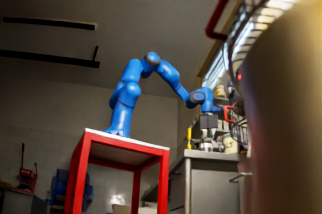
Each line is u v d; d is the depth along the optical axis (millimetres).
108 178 3798
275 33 345
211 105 1707
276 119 315
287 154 280
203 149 1294
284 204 262
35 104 4124
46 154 3750
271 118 327
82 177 988
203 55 3546
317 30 277
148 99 4662
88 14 3089
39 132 3899
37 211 3140
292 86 295
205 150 1285
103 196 3639
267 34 362
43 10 2993
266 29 362
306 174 242
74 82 4468
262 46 373
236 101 1092
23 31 3317
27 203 2854
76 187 957
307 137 255
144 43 3552
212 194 1190
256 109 377
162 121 4497
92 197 3293
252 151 394
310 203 223
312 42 279
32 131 3876
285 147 286
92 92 4489
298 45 299
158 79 4295
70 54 3794
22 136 3789
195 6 2931
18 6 2889
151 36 3425
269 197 299
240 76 470
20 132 3812
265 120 343
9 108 3964
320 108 248
